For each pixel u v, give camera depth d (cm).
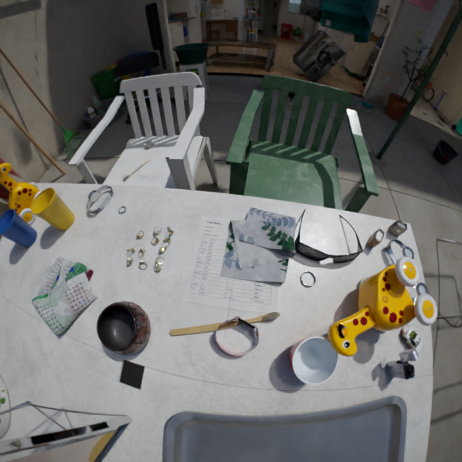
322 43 202.7
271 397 24.9
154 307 31.7
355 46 260.9
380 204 133.7
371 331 29.3
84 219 40.5
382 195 138.5
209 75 259.2
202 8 317.8
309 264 35.9
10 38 61.7
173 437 19.7
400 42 146.9
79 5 101.1
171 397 24.5
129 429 20.9
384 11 170.6
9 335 25.4
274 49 270.0
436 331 84.8
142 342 25.3
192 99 81.3
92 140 66.8
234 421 21.5
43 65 104.9
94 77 168.9
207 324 30.7
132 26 181.6
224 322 29.4
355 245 37.9
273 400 24.6
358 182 144.4
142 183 80.2
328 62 222.6
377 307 23.6
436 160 176.4
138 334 24.6
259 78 252.7
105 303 31.5
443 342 80.3
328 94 69.0
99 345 27.7
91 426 15.0
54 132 151.7
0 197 100.3
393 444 17.3
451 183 156.6
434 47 250.7
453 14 156.1
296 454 19.4
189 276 34.6
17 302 29.4
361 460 17.2
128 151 92.0
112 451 18.3
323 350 26.7
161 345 28.7
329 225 40.2
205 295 33.0
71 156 163.6
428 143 196.3
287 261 35.4
